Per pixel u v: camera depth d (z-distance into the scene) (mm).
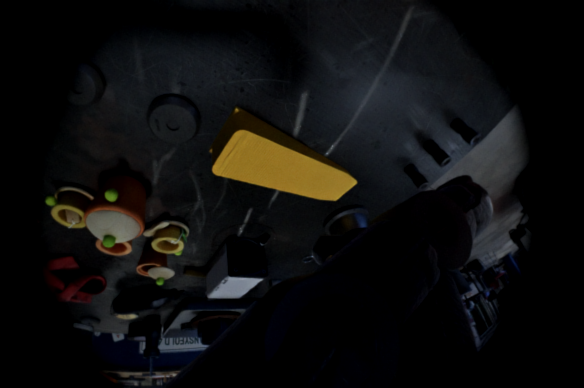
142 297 526
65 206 259
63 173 262
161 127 238
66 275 415
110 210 242
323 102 277
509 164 2187
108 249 347
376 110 301
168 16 176
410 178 440
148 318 712
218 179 335
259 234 474
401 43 236
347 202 455
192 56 207
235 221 422
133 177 297
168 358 1657
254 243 478
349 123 309
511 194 2856
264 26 201
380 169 399
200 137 276
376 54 242
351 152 352
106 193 235
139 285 541
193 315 798
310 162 310
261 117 274
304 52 227
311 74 247
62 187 267
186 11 177
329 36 219
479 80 291
